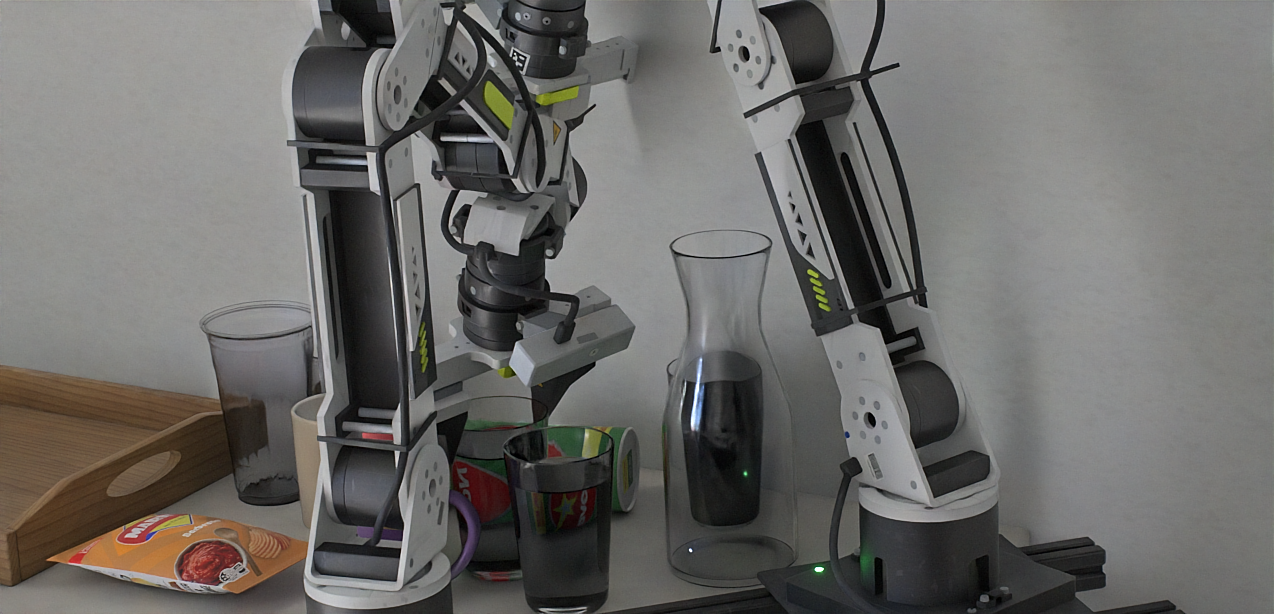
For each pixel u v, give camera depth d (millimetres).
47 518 2211
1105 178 2096
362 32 1859
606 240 2335
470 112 1909
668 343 2331
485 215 2017
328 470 1849
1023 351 2168
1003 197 2142
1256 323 2067
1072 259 2127
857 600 1895
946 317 2194
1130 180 2087
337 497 1853
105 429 2501
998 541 1966
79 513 2243
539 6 2148
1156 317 2105
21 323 2697
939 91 2146
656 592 2118
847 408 1961
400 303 1777
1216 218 2061
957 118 2144
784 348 2275
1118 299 2117
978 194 2152
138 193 2579
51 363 2691
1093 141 2093
